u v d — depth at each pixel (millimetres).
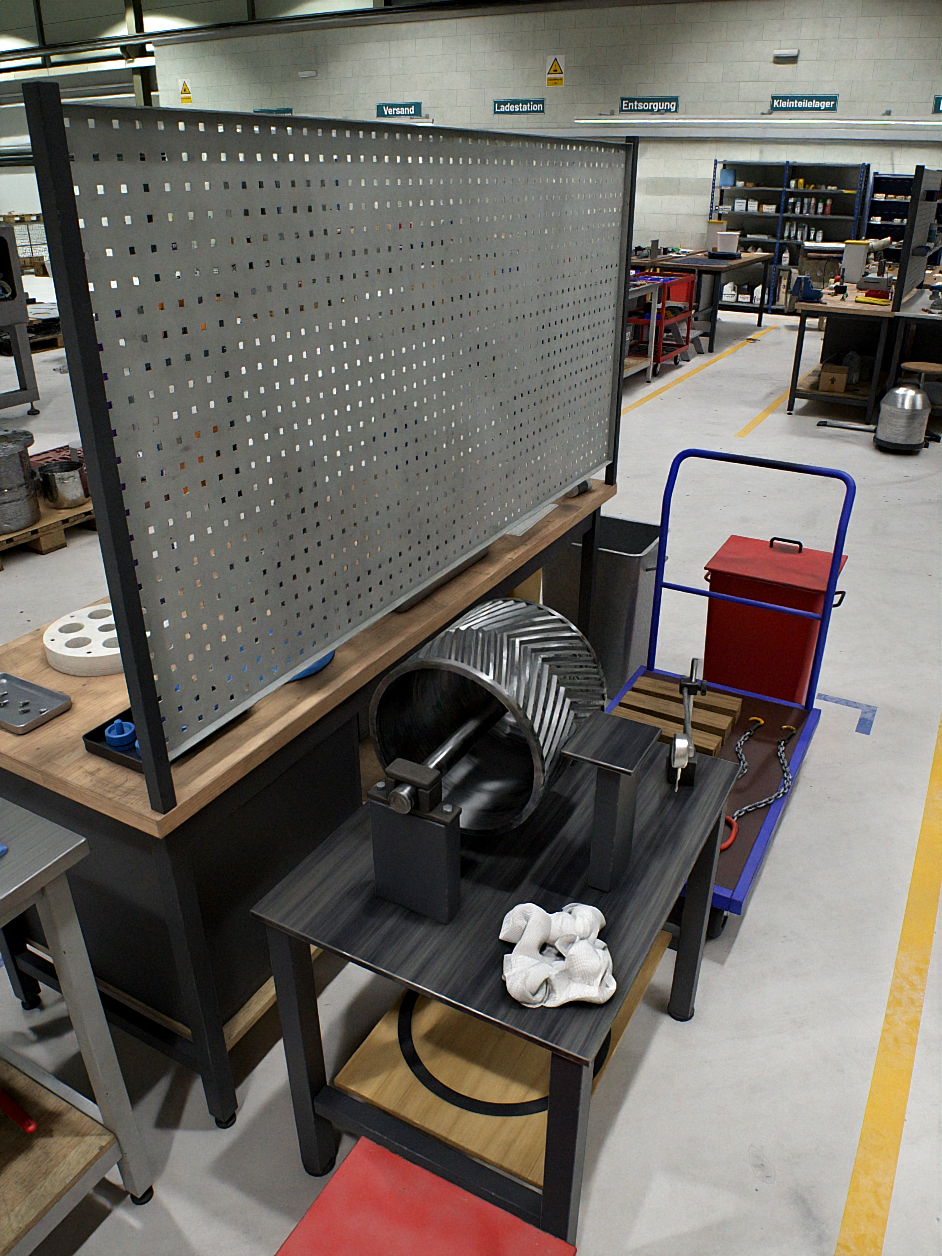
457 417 2049
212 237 1310
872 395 7160
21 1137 1613
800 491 5716
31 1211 1492
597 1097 1962
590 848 1637
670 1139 1872
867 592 4351
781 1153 1841
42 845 1355
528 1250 1189
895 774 3033
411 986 1364
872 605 4221
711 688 3086
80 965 1455
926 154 11669
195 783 1532
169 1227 1695
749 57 12183
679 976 2095
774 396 8138
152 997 1888
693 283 9064
